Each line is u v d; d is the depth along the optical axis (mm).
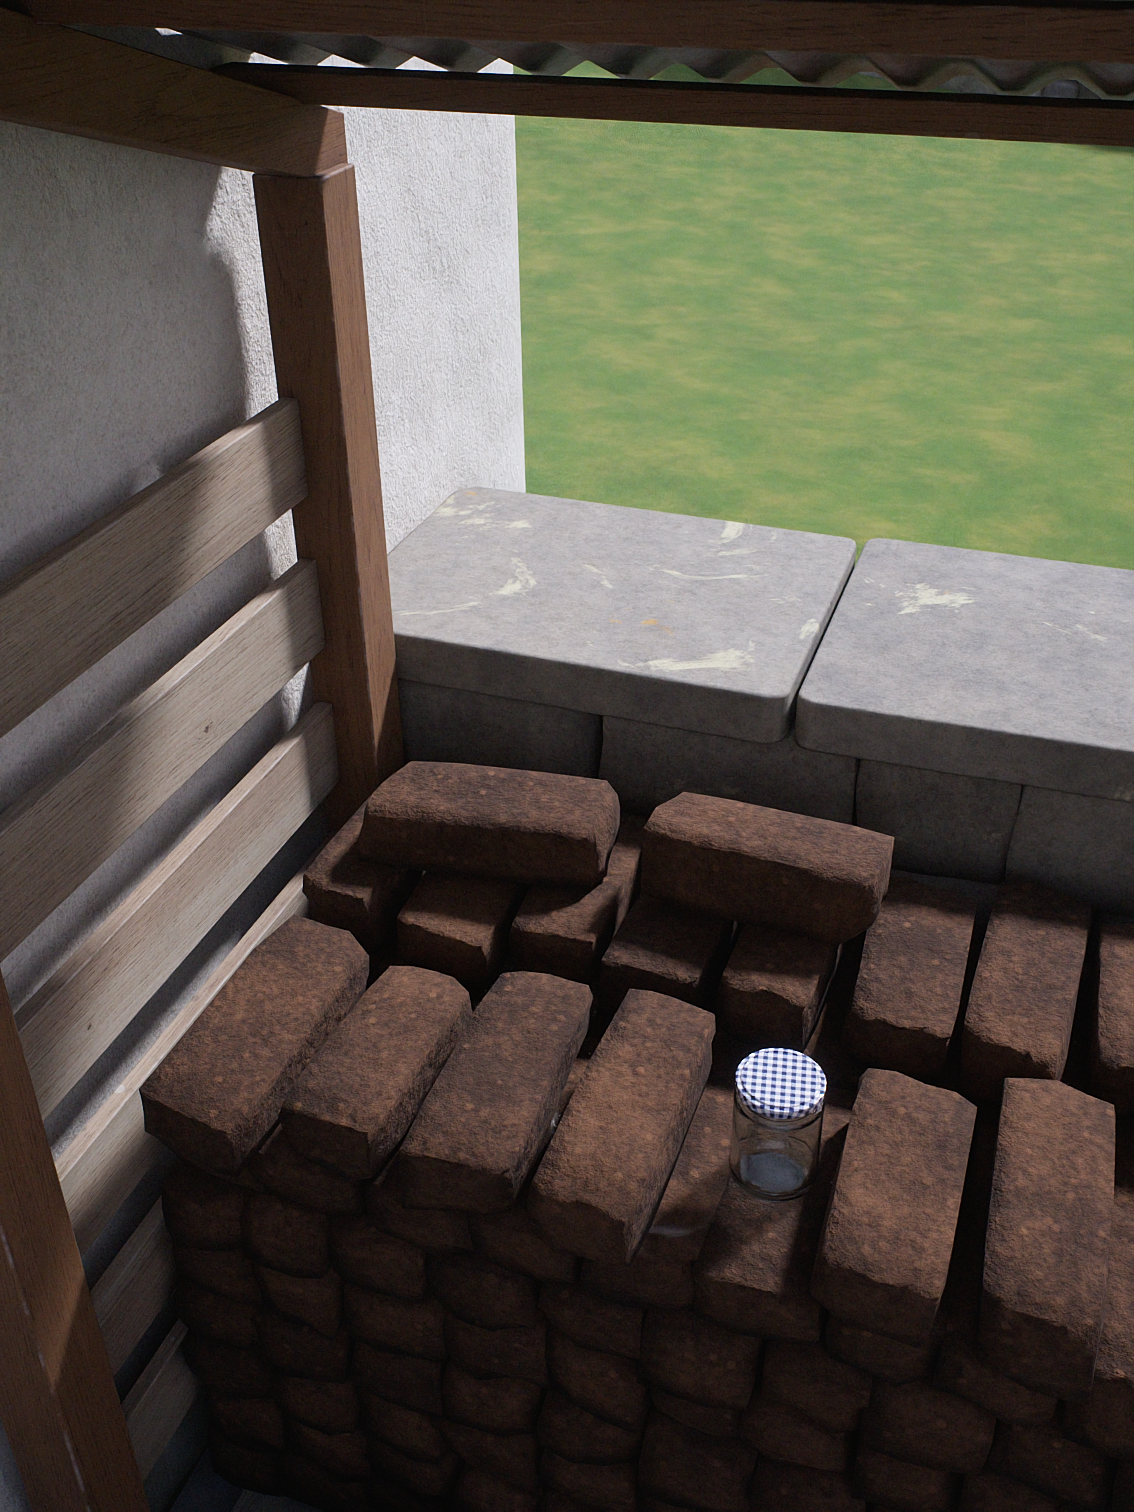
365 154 1631
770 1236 1235
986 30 805
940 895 1507
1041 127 1127
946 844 1586
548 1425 1388
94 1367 1315
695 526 1904
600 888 1506
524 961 1484
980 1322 1113
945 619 1683
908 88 1186
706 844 1423
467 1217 1279
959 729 1495
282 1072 1325
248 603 1467
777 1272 1205
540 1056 1311
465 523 1919
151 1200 1570
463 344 1958
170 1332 1567
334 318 1405
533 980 1394
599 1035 1468
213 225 1379
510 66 1964
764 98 1181
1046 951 1418
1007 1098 1264
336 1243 1364
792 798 1623
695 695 1573
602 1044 1312
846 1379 1212
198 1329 1514
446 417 1951
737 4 839
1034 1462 1198
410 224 1759
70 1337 1270
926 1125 1244
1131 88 1108
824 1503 1310
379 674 1633
